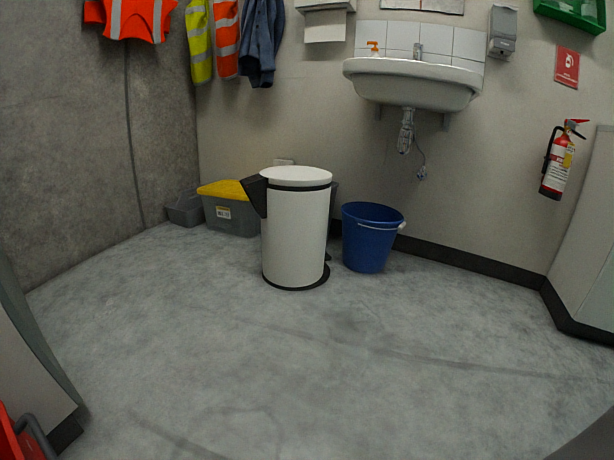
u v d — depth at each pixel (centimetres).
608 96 48.3
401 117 101.7
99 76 81.5
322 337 78.0
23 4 30.4
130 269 103.4
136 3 69.7
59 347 59.7
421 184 111.9
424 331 80.9
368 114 107.5
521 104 73.8
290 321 83.5
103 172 104.6
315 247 91.9
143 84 105.5
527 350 69.9
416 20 76.1
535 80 65.4
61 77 65.0
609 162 52.8
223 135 146.7
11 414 23.8
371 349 74.1
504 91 75.0
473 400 56.2
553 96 64.2
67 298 80.6
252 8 86.0
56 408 33.9
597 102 53.0
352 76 76.6
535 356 67.0
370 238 100.3
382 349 74.1
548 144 69.7
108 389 52.5
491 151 89.9
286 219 83.3
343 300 94.6
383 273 112.4
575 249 75.6
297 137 128.1
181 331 75.3
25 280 76.8
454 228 113.5
